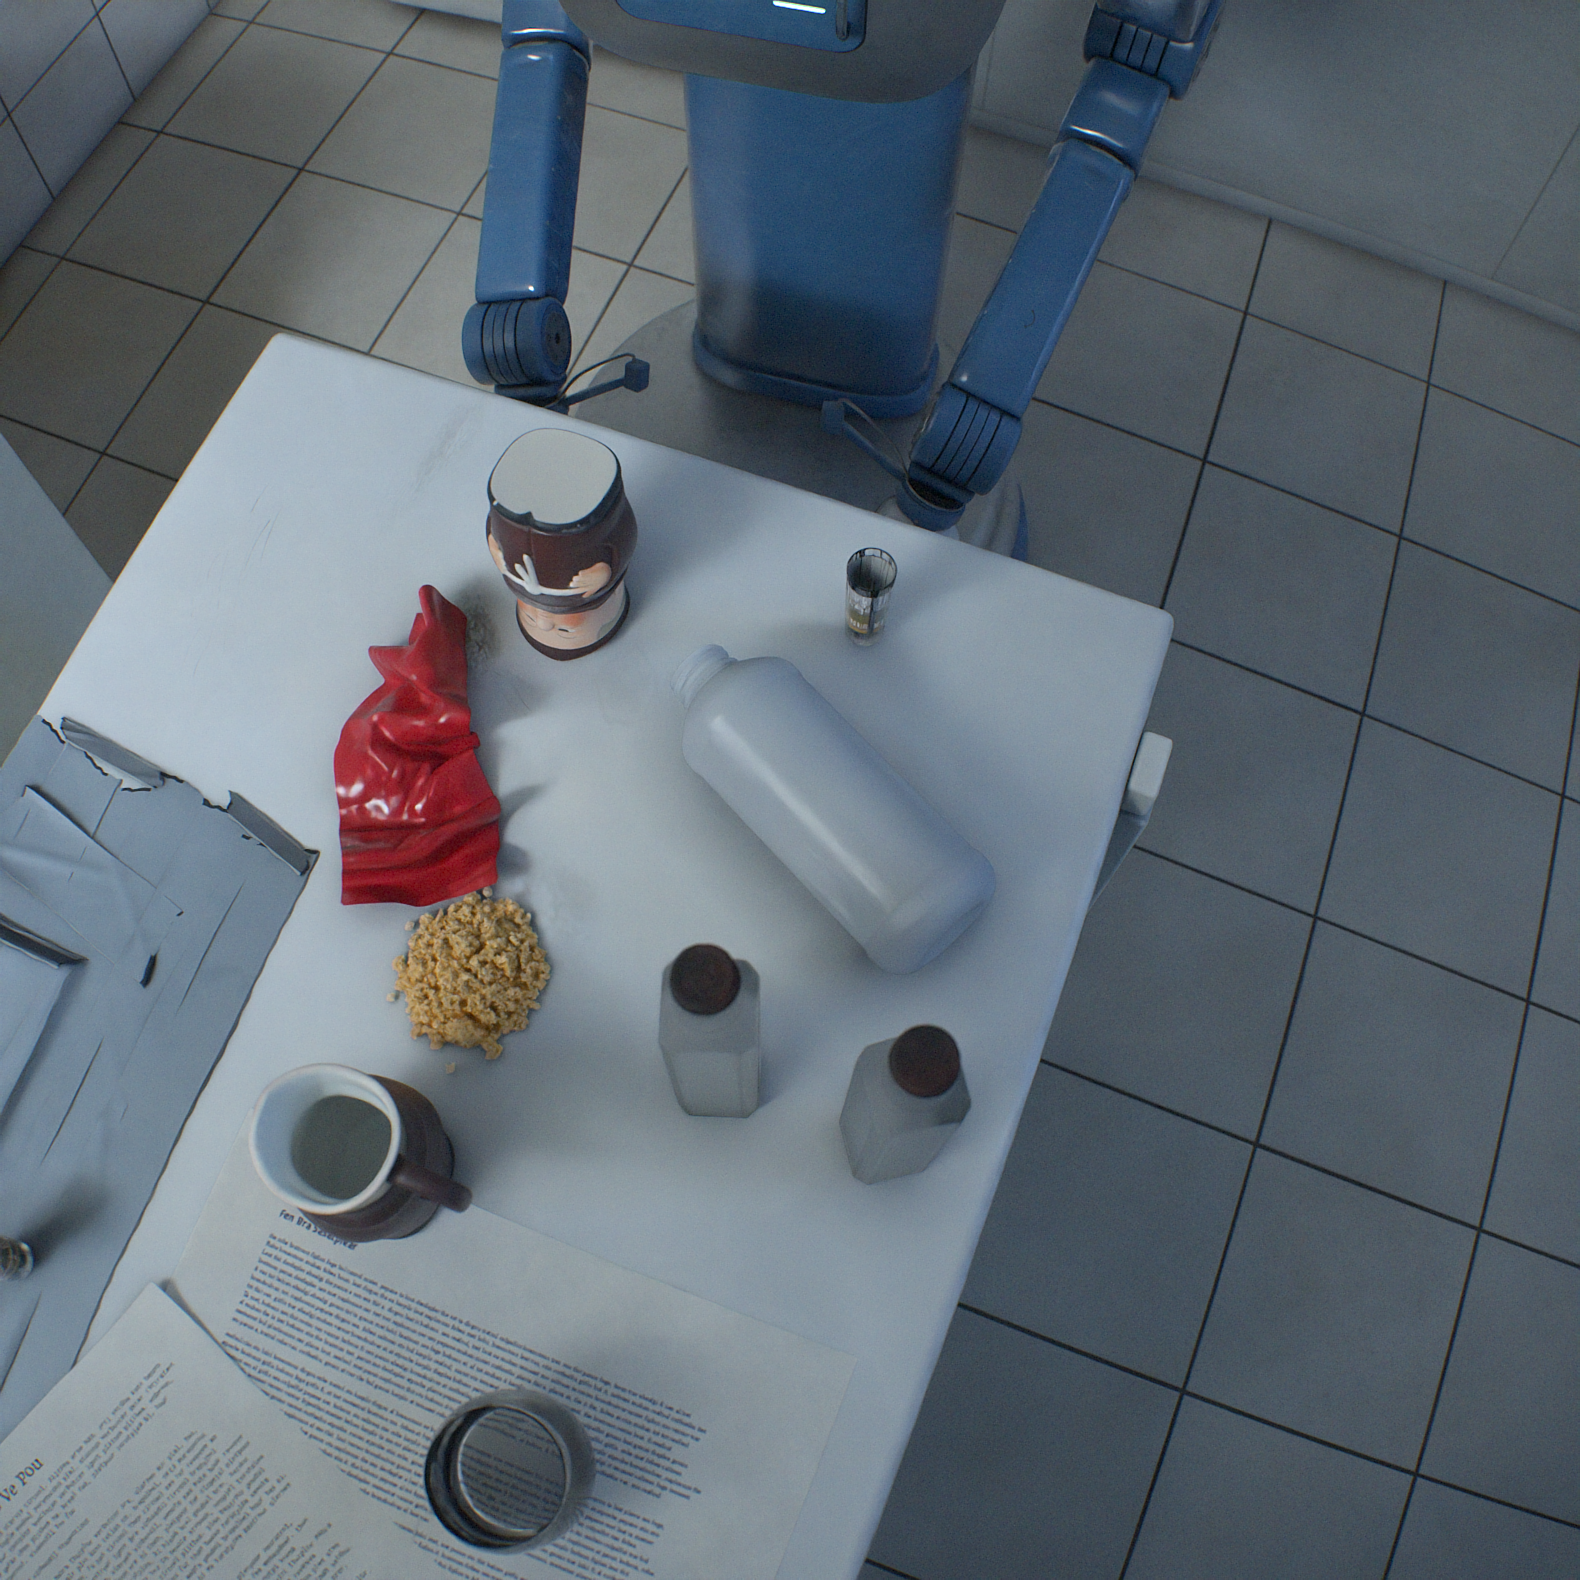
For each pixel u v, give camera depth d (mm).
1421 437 2044
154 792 890
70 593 1610
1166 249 2172
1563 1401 1532
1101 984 1730
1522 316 2141
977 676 925
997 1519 1498
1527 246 2037
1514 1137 1655
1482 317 2137
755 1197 802
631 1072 828
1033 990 848
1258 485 2004
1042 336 1239
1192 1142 1658
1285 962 1741
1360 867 1788
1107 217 1242
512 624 938
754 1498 739
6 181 2091
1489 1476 1502
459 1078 826
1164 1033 1707
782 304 1559
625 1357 767
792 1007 843
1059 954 856
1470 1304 1580
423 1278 782
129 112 2298
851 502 1655
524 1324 774
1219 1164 1648
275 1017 838
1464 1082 1682
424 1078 826
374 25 2370
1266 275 2156
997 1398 1549
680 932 860
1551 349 2117
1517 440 2046
